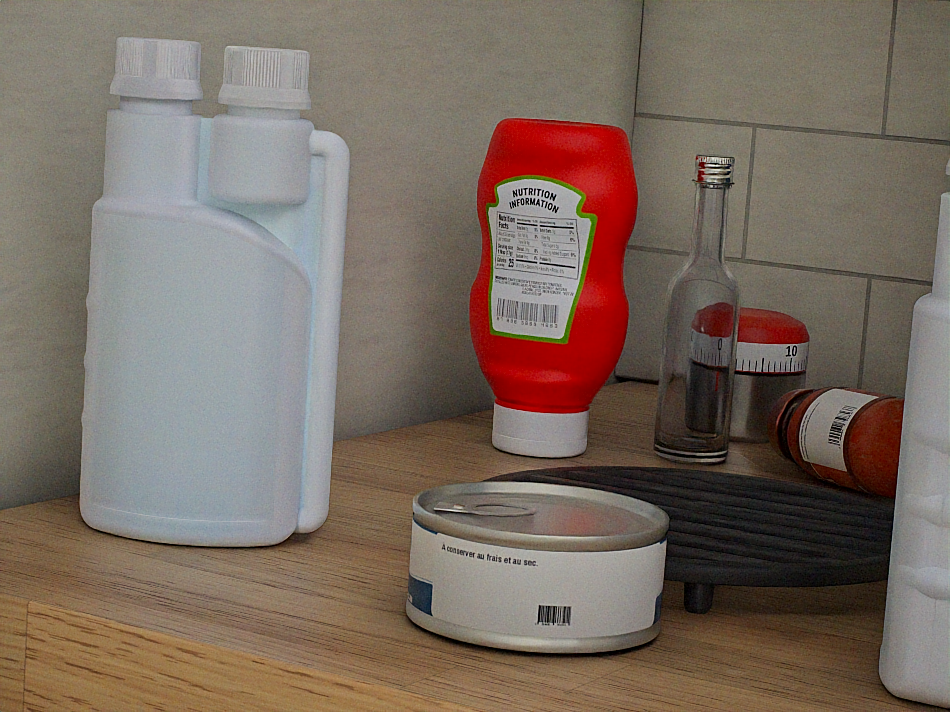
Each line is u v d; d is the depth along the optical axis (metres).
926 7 1.241
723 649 0.772
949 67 1.237
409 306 1.158
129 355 0.858
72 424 0.951
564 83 1.262
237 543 0.864
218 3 0.996
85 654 0.761
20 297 0.914
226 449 0.857
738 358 1.163
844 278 1.278
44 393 0.934
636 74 1.332
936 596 0.710
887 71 1.255
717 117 1.308
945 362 0.703
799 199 1.287
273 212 0.868
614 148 1.068
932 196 1.248
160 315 0.851
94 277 0.868
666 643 0.775
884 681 0.731
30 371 0.925
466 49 1.172
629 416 1.225
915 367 0.717
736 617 0.816
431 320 1.177
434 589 0.759
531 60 1.228
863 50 1.261
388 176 1.126
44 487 0.941
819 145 1.279
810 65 1.277
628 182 1.072
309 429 0.876
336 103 1.081
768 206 1.297
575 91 1.273
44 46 0.907
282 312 0.857
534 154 1.067
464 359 1.210
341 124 1.087
